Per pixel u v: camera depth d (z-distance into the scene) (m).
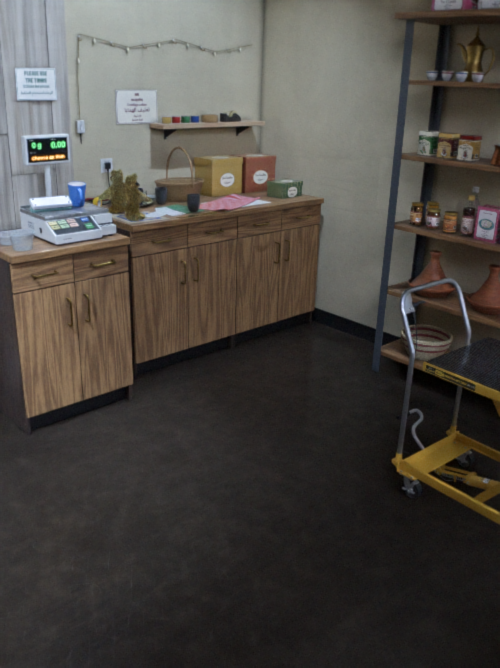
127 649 1.977
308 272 4.486
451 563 2.374
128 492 2.739
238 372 3.884
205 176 4.251
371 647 2.008
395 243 4.063
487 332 3.730
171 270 3.680
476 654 1.985
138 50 3.872
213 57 4.248
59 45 3.170
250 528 2.541
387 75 3.820
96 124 3.834
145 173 4.163
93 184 3.938
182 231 3.651
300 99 4.358
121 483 2.799
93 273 3.106
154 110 4.065
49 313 3.009
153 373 3.841
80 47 3.626
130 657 1.949
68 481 2.800
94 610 2.121
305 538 2.493
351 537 2.504
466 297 3.656
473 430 3.301
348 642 2.025
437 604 2.182
